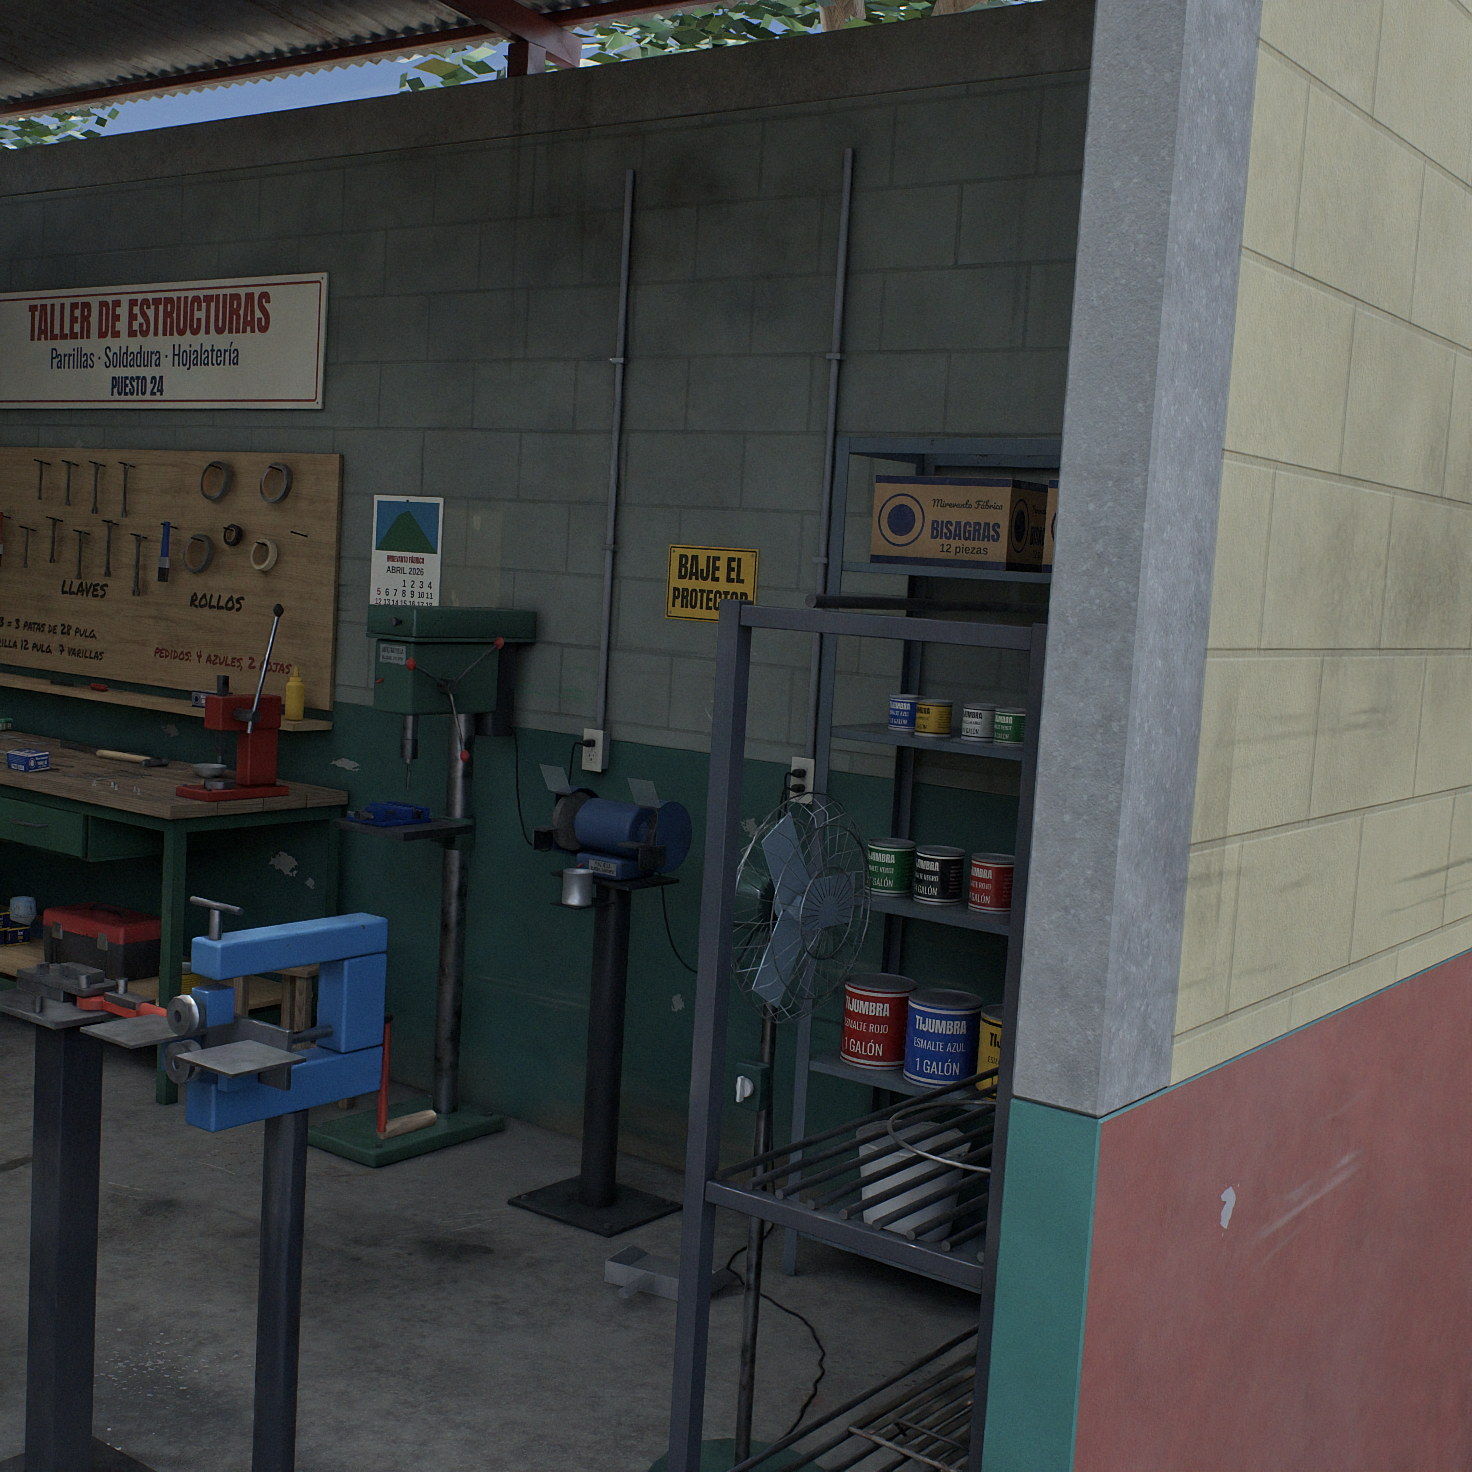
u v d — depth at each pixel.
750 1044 4.920
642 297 5.037
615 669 5.147
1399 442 2.288
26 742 6.495
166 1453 3.353
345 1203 4.667
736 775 2.185
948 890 4.198
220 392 6.097
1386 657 2.336
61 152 6.589
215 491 6.122
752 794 4.883
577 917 5.269
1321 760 2.184
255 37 5.929
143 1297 4.024
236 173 6.025
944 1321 4.161
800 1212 2.139
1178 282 1.729
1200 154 1.738
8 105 6.995
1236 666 1.942
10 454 6.817
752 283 4.816
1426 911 2.597
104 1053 5.856
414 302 5.560
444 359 5.495
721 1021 2.214
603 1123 4.694
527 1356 3.848
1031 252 4.336
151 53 6.227
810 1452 2.375
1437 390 2.387
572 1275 4.294
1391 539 2.303
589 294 5.149
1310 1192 2.320
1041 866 1.816
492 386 5.383
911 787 4.562
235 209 6.035
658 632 5.050
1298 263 1.961
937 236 4.484
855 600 2.172
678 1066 5.070
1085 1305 1.809
